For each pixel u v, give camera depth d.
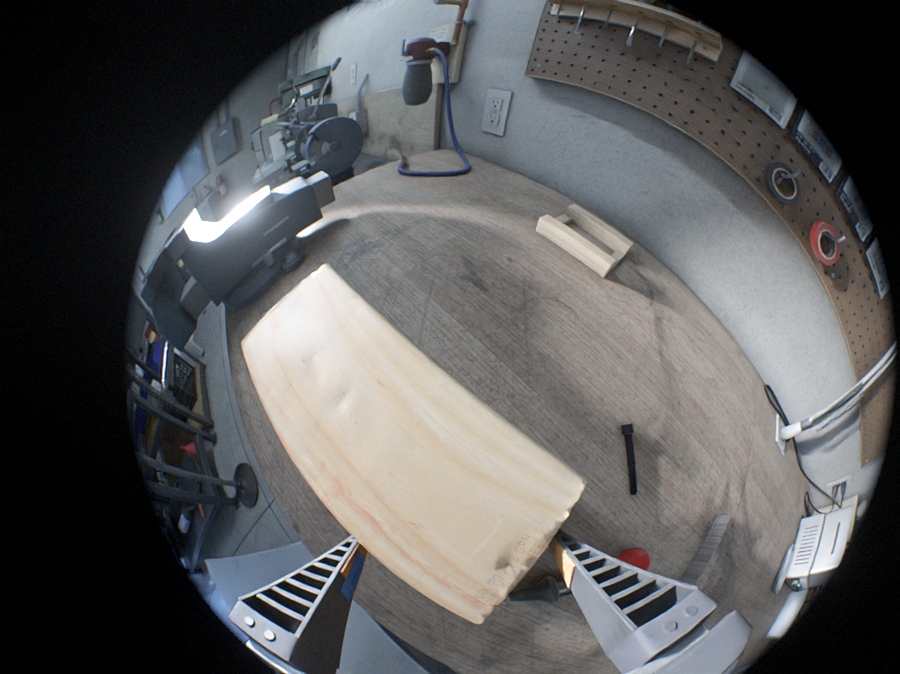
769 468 0.211
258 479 0.653
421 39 0.127
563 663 0.086
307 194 0.183
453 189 0.339
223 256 0.117
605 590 0.053
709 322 0.314
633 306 0.279
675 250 0.324
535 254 0.286
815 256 0.101
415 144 0.485
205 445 0.538
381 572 0.115
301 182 0.177
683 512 0.172
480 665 0.081
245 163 0.808
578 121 0.262
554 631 0.109
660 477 0.187
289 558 0.118
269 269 0.189
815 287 0.130
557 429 0.193
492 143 0.393
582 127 0.268
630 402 0.217
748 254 0.220
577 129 0.276
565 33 0.100
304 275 0.215
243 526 0.470
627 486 0.179
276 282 0.203
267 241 0.173
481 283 0.248
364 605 0.094
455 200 0.321
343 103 0.440
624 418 0.208
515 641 0.101
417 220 0.284
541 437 0.188
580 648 0.097
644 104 0.162
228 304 0.159
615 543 0.154
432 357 0.202
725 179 0.176
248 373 0.150
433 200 0.314
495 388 0.200
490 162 0.428
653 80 0.117
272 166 0.607
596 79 0.165
